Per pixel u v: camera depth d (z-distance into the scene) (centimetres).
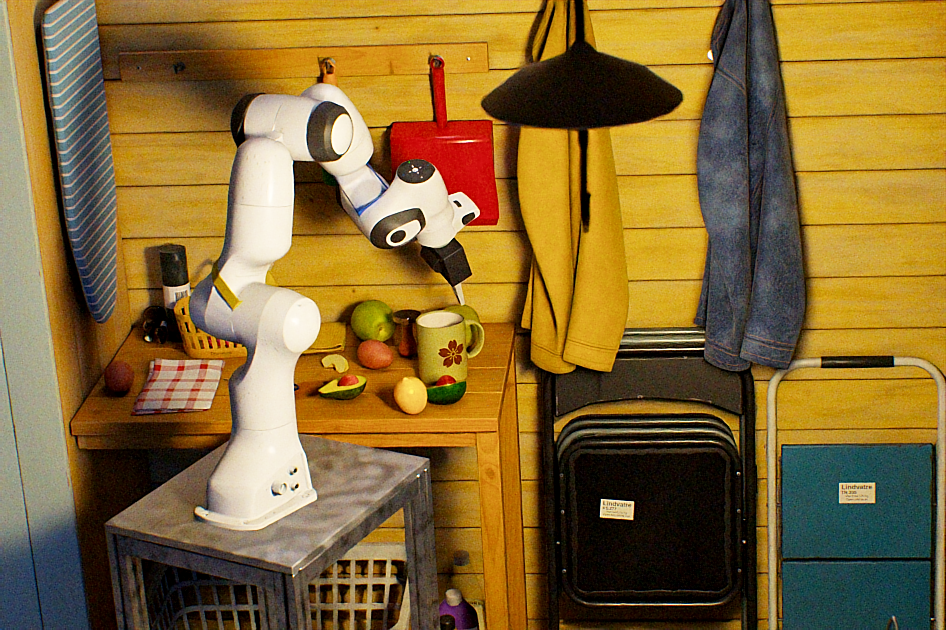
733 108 381.9
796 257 388.2
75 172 375.6
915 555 421.8
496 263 415.7
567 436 418.9
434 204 368.9
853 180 402.6
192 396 388.8
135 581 343.5
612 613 443.2
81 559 389.2
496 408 377.8
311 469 354.9
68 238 383.6
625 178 406.6
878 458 418.1
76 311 388.0
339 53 400.4
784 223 385.3
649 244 411.3
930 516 419.7
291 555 324.5
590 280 388.9
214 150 412.1
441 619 401.0
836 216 405.6
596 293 389.5
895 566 422.7
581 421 421.8
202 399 387.3
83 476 390.9
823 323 414.2
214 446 383.6
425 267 417.4
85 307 394.0
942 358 414.7
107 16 403.7
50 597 391.5
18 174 360.0
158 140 412.3
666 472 414.2
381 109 405.8
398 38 400.2
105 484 405.9
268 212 327.7
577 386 410.7
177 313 406.3
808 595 425.8
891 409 419.8
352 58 400.6
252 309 329.4
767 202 384.4
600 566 419.1
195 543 330.2
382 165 410.1
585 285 389.1
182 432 380.3
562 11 385.2
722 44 386.4
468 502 436.3
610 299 391.1
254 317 328.8
